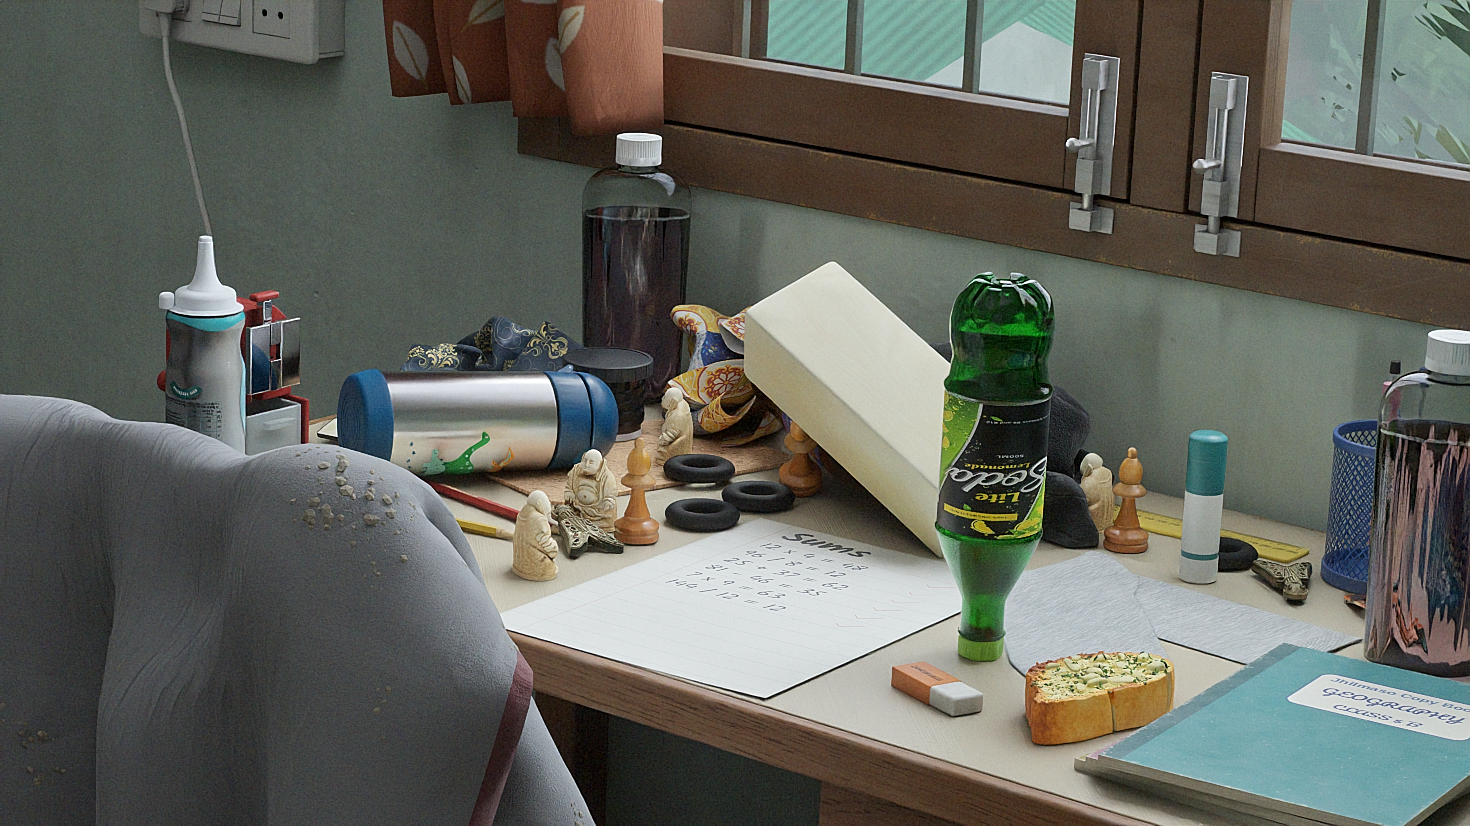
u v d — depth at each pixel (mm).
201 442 1700
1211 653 1961
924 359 2162
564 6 2424
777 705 1846
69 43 2960
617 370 2344
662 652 1926
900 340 2174
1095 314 2325
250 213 2851
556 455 2259
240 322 2151
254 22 2743
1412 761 1741
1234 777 1708
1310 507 2243
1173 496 2311
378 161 2742
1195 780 1704
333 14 2724
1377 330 2187
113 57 2927
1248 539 2191
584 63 2445
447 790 1612
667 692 1874
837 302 2196
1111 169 2284
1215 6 2211
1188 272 2261
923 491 2106
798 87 2444
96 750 1697
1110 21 2264
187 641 1680
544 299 2652
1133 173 2274
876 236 2433
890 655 1938
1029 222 2336
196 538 1682
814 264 2474
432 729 1600
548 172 2625
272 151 2820
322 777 1608
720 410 2339
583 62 2445
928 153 2380
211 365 2144
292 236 2823
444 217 2706
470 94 2556
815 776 1816
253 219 2850
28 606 1754
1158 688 1839
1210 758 1734
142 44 2899
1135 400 2316
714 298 2541
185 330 2137
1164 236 2268
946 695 1840
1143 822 1696
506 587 2035
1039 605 2032
